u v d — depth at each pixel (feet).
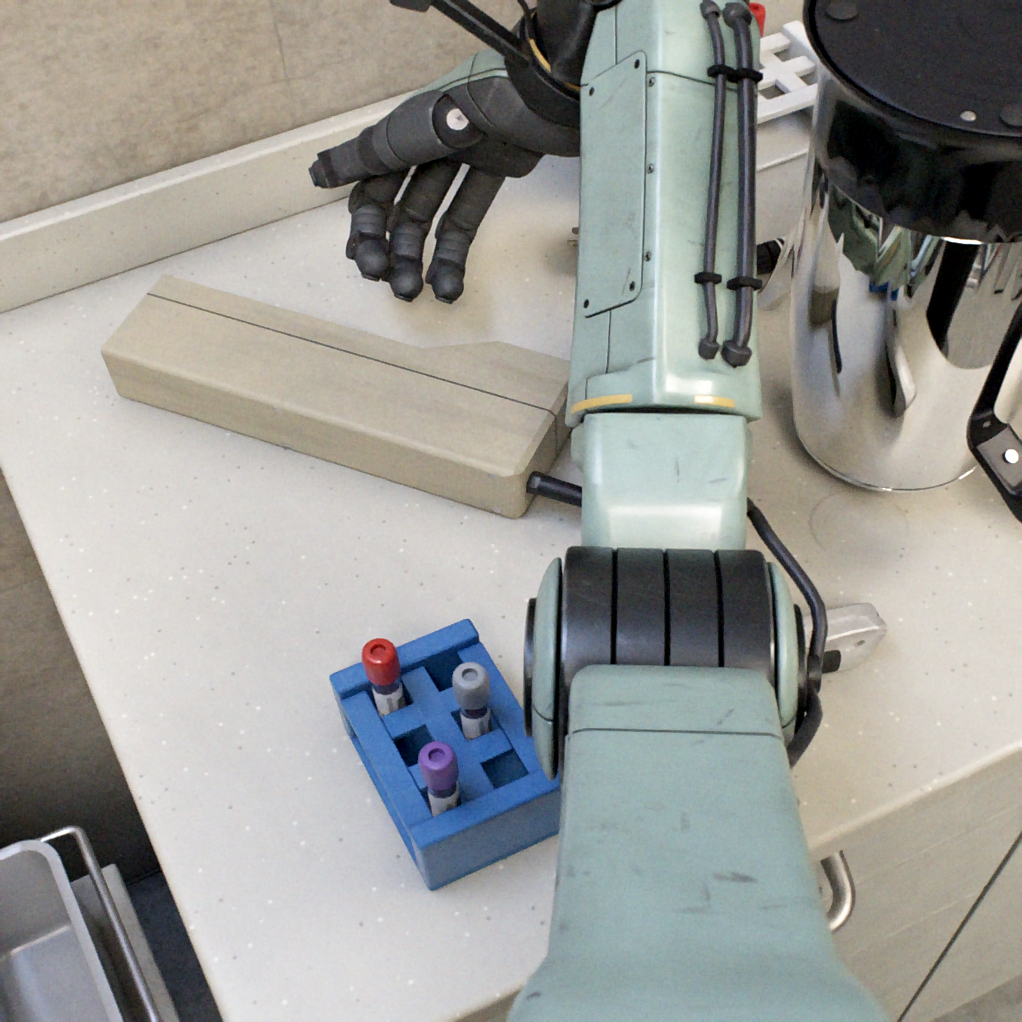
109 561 2.617
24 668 4.058
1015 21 1.868
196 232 3.064
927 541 2.567
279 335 2.737
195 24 2.751
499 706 2.223
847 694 2.391
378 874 2.239
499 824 2.126
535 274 3.010
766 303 2.638
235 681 2.456
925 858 2.891
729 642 1.721
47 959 3.460
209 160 2.974
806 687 1.779
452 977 2.138
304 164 3.051
